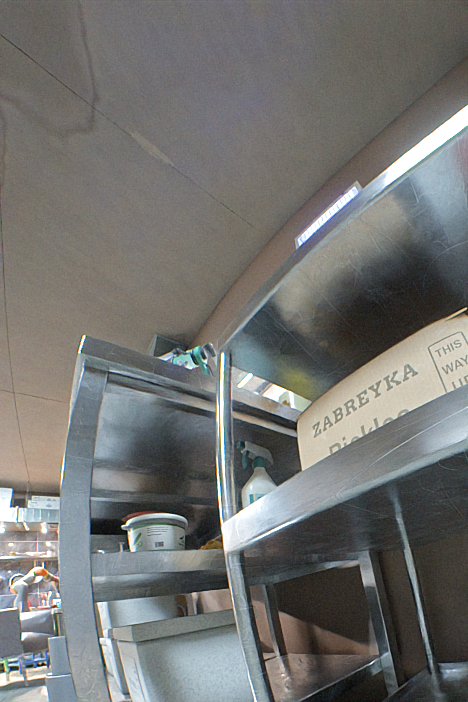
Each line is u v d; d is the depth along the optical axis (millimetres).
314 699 541
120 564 329
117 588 594
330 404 372
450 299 350
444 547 712
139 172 684
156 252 1116
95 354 284
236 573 323
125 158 607
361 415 338
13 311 989
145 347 1798
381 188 185
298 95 570
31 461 2409
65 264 924
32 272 862
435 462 176
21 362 1330
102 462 580
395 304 352
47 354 1398
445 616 711
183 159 703
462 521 439
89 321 1345
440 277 308
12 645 1468
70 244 843
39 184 541
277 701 520
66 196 637
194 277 1388
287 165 866
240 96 530
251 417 550
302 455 407
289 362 435
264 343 378
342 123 709
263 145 745
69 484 260
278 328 356
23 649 1532
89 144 502
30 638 1664
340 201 774
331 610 938
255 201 1021
